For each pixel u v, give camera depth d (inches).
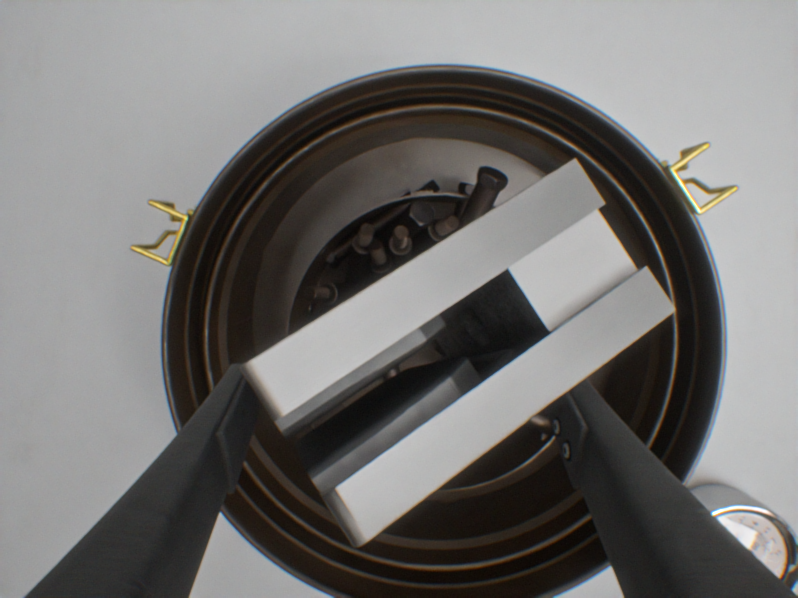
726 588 2.50
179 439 3.54
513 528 10.40
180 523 3.04
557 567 9.55
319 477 3.72
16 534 12.59
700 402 8.96
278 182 9.70
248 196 10.15
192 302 9.67
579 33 10.87
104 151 11.51
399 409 3.90
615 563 3.20
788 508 11.81
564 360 4.00
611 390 11.31
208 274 10.03
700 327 9.06
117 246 11.73
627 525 3.02
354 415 4.94
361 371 3.88
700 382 9.05
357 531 3.56
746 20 10.73
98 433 12.23
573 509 10.09
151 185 11.55
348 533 3.58
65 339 12.01
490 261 4.00
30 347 12.07
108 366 12.05
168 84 11.30
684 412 9.33
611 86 10.96
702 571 2.58
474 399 3.83
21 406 12.23
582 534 9.93
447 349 6.43
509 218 4.07
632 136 8.20
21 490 12.46
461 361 4.24
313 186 11.38
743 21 10.74
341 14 11.01
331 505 3.58
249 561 12.45
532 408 3.90
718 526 2.83
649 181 8.74
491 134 9.99
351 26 11.03
